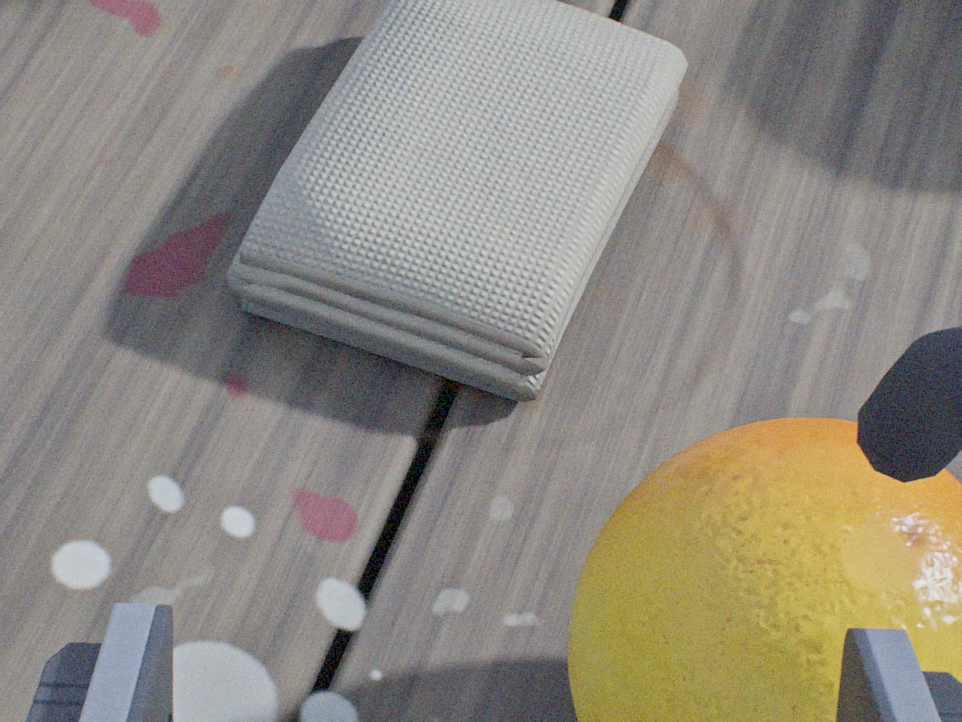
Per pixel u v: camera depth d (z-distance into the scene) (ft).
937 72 1.837
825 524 1.219
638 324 1.645
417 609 1.478
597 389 1.604
